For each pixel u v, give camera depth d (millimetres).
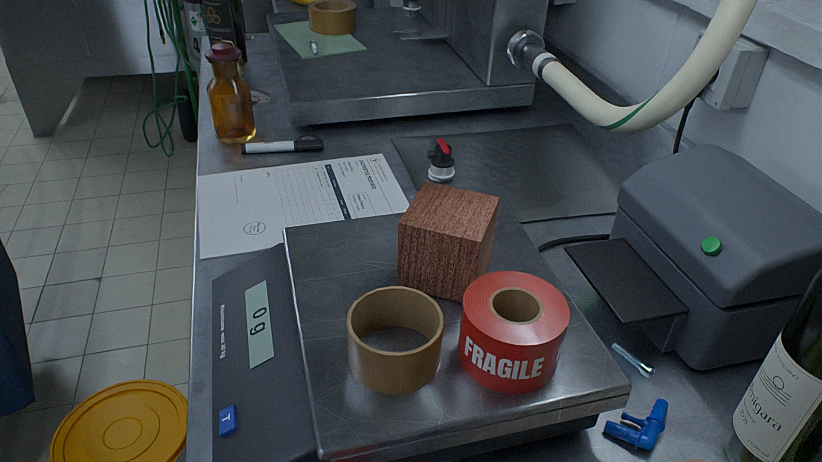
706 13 837
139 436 1239
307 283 603
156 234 2264
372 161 973
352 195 890
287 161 969
